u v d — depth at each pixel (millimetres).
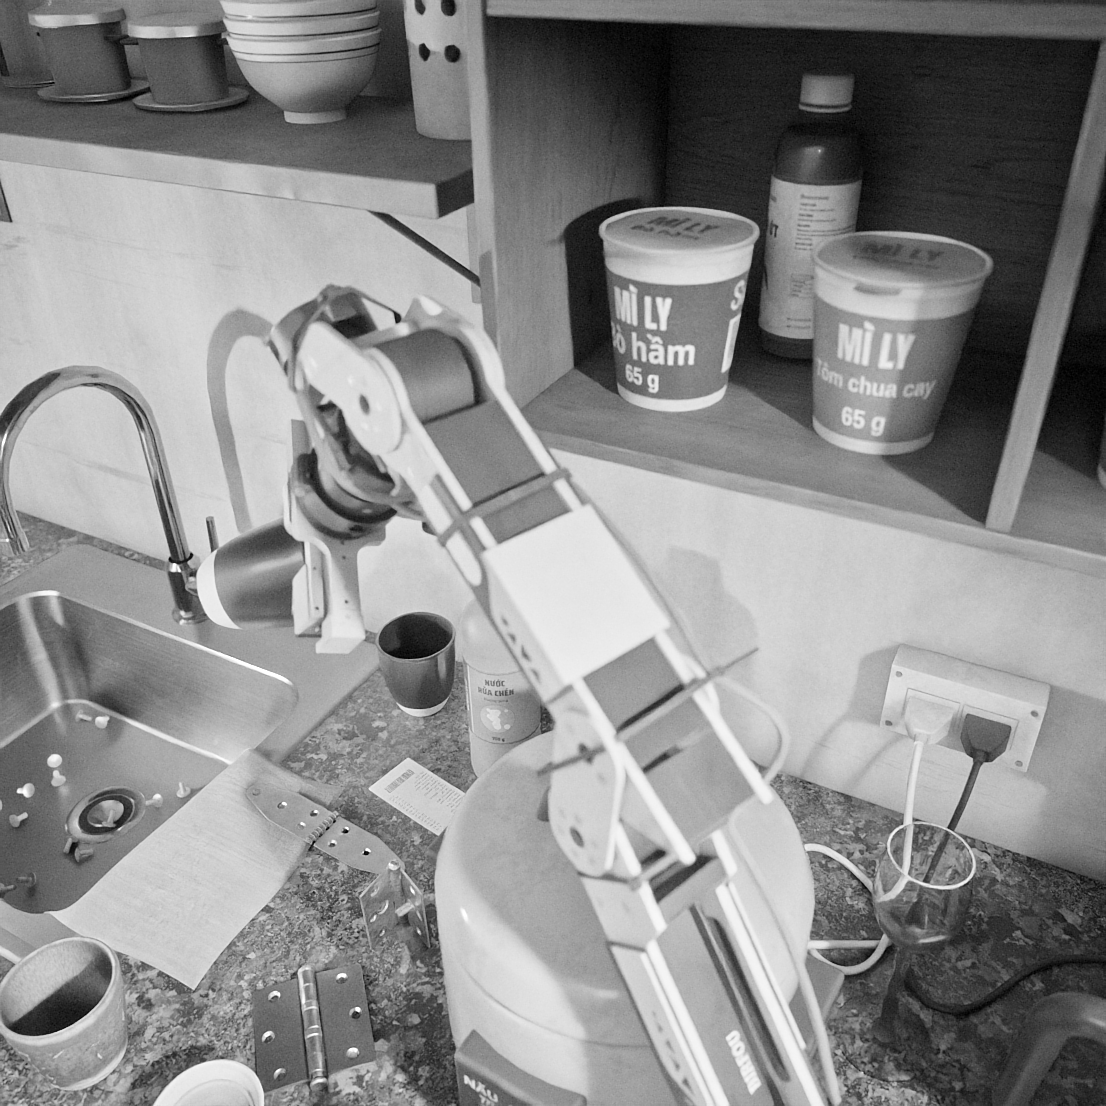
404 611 1203
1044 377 489
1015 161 675
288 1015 820
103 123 801
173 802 1248
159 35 795
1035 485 576
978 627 857
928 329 560
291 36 724
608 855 507
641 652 504
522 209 614
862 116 706
